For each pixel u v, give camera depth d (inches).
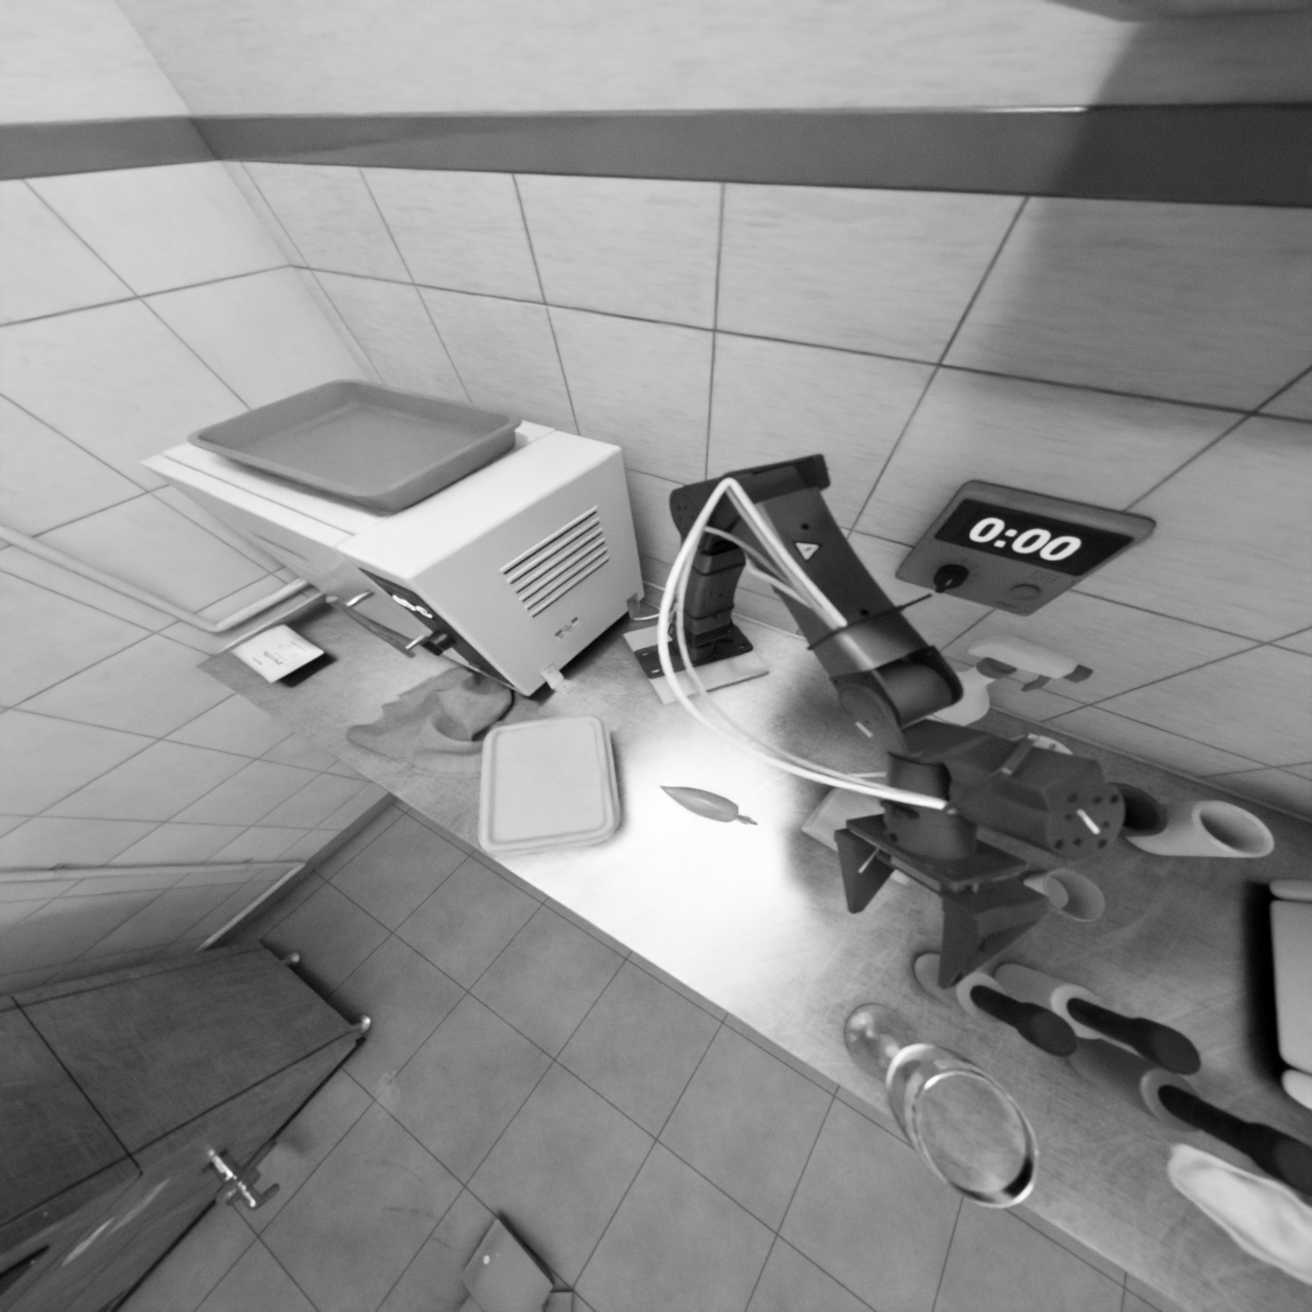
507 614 19.89
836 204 11.29
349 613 19.34
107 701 26.98
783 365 15.30
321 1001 40.83
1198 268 9.53
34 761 25.90
